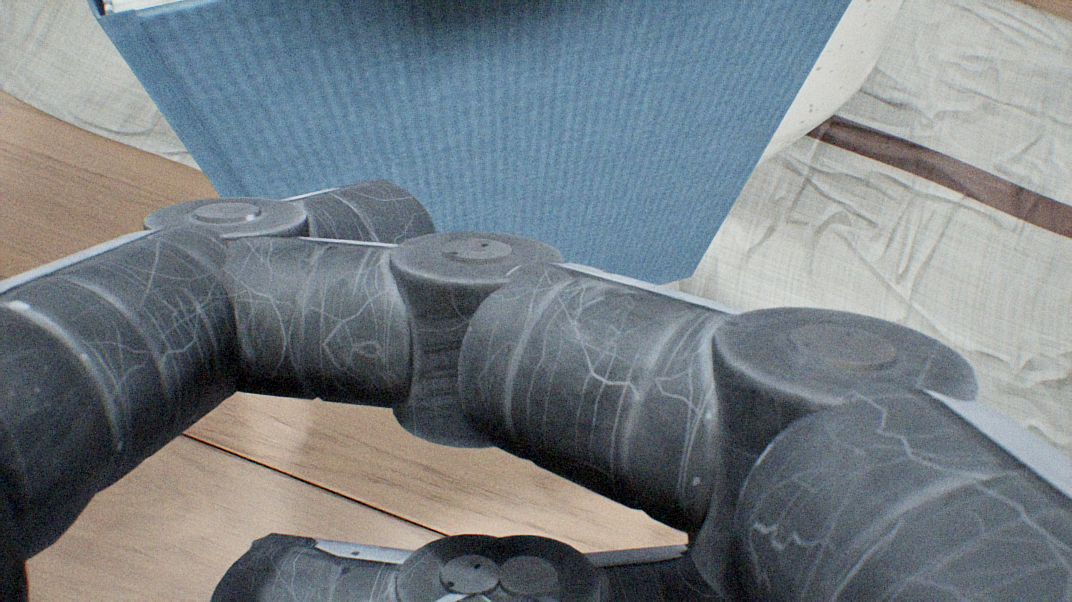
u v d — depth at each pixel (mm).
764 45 239
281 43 180
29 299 61
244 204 89
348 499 386
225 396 77
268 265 76
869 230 453
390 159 237
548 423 65
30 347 56
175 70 178
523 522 387
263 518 379
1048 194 470
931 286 444
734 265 439
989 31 507
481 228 298
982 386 425
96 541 370
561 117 243
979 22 509
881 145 473
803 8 227
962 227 458
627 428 61
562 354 64
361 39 186
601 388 62
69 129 441
